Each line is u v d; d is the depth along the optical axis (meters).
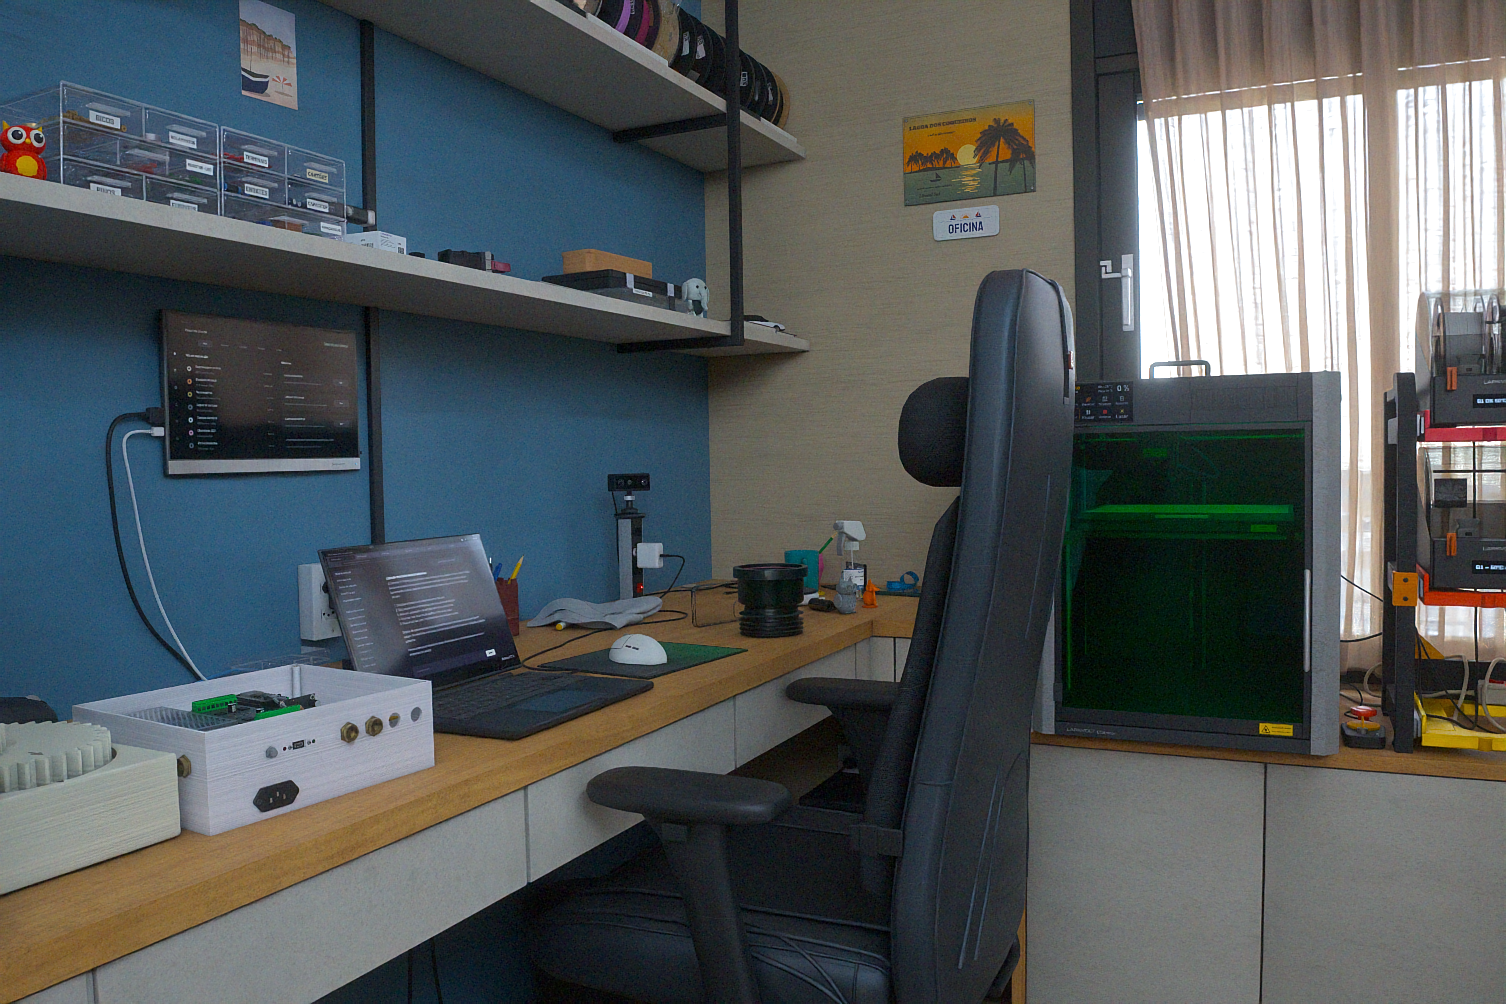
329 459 1.780
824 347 2.814
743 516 2.933
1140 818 1.986
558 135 2.362
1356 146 2.243
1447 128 2.127
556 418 2.361
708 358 2.958
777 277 2.862
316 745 1.049
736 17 2.411
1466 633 2.200
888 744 1.262
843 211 2.777
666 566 2.769
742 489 2.931
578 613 2.203
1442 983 1.781
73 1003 0.758
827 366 2.813
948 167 2.652
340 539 1.826
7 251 1.307
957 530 1.229
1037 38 2.551
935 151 2.664
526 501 2.269
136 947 0.796
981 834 1.289
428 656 1.487
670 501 2.787
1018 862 1.417
